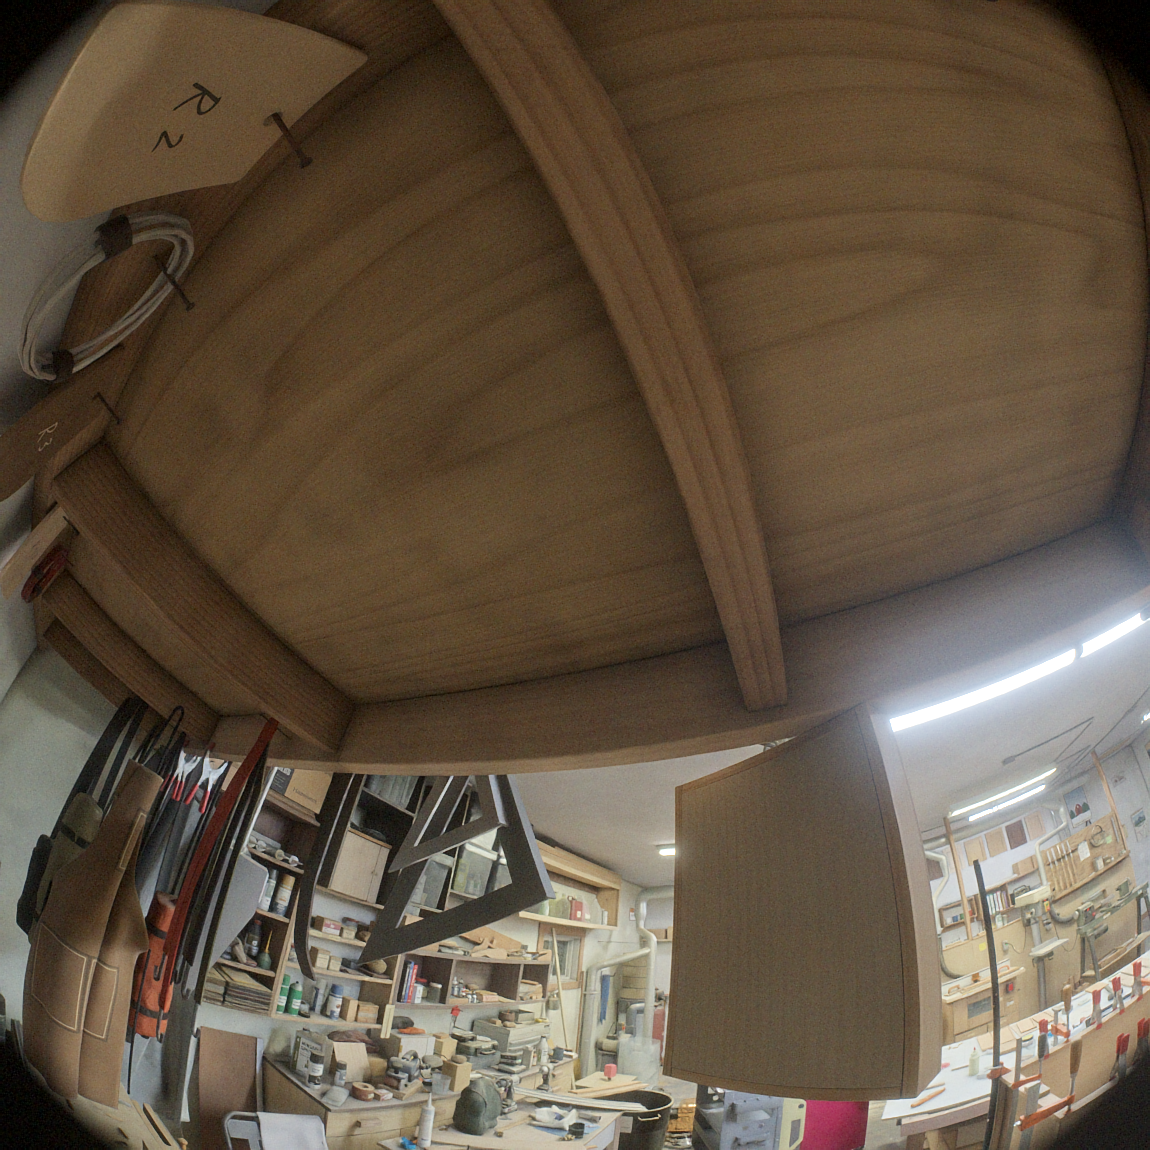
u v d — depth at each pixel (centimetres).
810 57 10.2
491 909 37.2
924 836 378.5
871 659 32.8
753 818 33.5
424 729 50.7
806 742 33.3
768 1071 15.7
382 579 40.6
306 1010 104.3
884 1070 10.0
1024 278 15.1
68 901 24.8
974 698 142.3
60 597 47.7
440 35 10.7
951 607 31.5
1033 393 20.3
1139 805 197.8
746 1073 16.6
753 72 11.9
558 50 8.2
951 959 203.3
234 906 40.1
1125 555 21.4
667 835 302.7
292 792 151.6
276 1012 89.8
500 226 19.9
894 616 34.3
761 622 27.0
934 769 212.7
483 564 37.9
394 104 14.1
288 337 24.4
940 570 33.3
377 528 36.1
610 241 13.7
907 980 14.1
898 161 13.4
